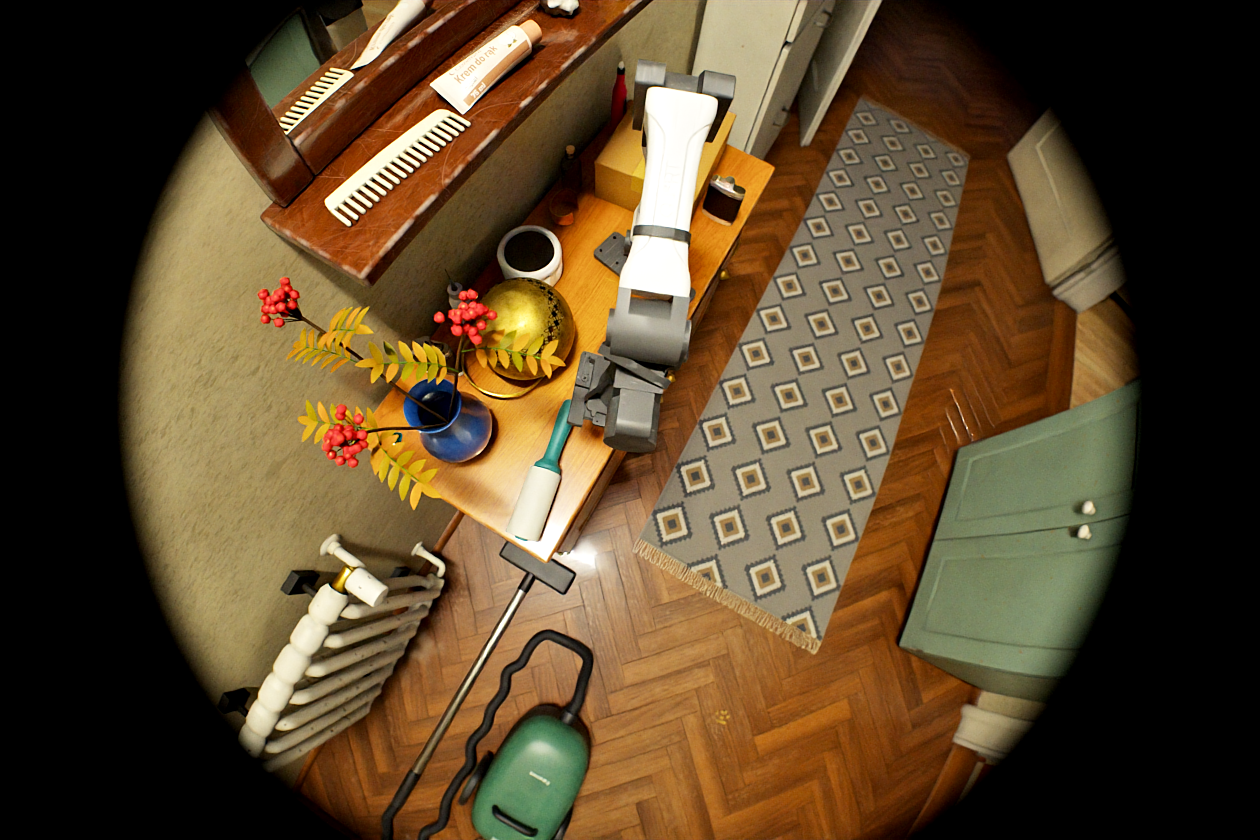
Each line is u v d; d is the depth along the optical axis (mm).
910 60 2480
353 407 689
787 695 1353
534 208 904
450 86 439
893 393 1711
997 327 1871
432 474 398
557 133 829
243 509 553
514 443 714
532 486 648
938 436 1677
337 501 767
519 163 770
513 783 1034
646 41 939
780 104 1493
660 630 1390
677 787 1247
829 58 1833
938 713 1356
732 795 1248
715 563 1462
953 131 2285
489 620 1359
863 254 1913
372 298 610
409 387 729
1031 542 1062
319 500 714
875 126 2205
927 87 2400
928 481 1616
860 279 1868
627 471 1539
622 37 839
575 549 1447
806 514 1536
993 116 2402
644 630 1387
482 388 738
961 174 2164
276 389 522
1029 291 1962
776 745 1303
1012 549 1116
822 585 1465
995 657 980
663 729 1299
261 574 646
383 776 1182
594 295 810
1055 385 1802
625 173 792
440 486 684
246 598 631
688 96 378
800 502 1548
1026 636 930
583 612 1390
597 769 1248
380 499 915
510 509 682
